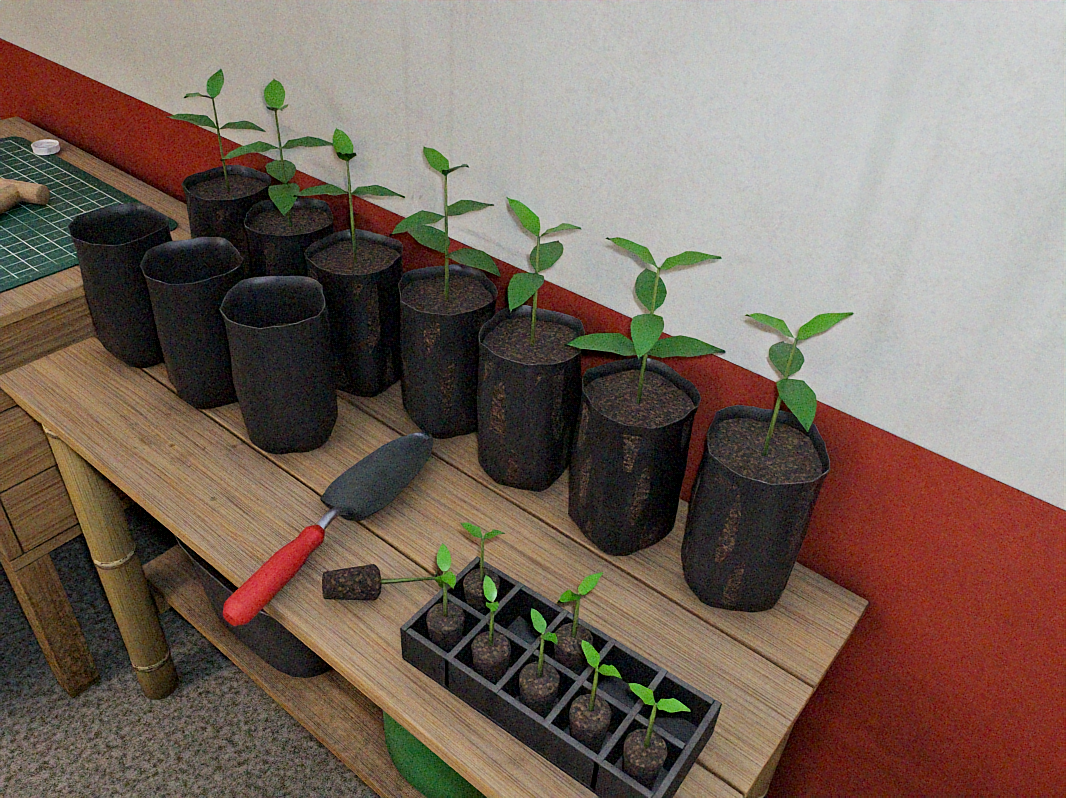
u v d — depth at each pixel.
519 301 0.773
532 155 0.854
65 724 1.355
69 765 1.303
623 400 0.796
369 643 0.760
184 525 0.860
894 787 0.926
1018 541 0.708
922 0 0.579
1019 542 0.708
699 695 0.687
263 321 0.945
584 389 0.805
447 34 0.853
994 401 0.670
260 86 1.083
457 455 0.963
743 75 0.681
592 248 0.858
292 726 1.370
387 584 0.813
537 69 0.803
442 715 0.708
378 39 0.916
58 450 1.078
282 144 1.109
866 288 0.695
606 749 0.646
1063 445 0.652
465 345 0.904
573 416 0.883
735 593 0.781
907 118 0.618
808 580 0.842
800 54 0.646
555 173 0.845
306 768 1.317
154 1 1.147
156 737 1.345
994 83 0.574
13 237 1.182
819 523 0.831
